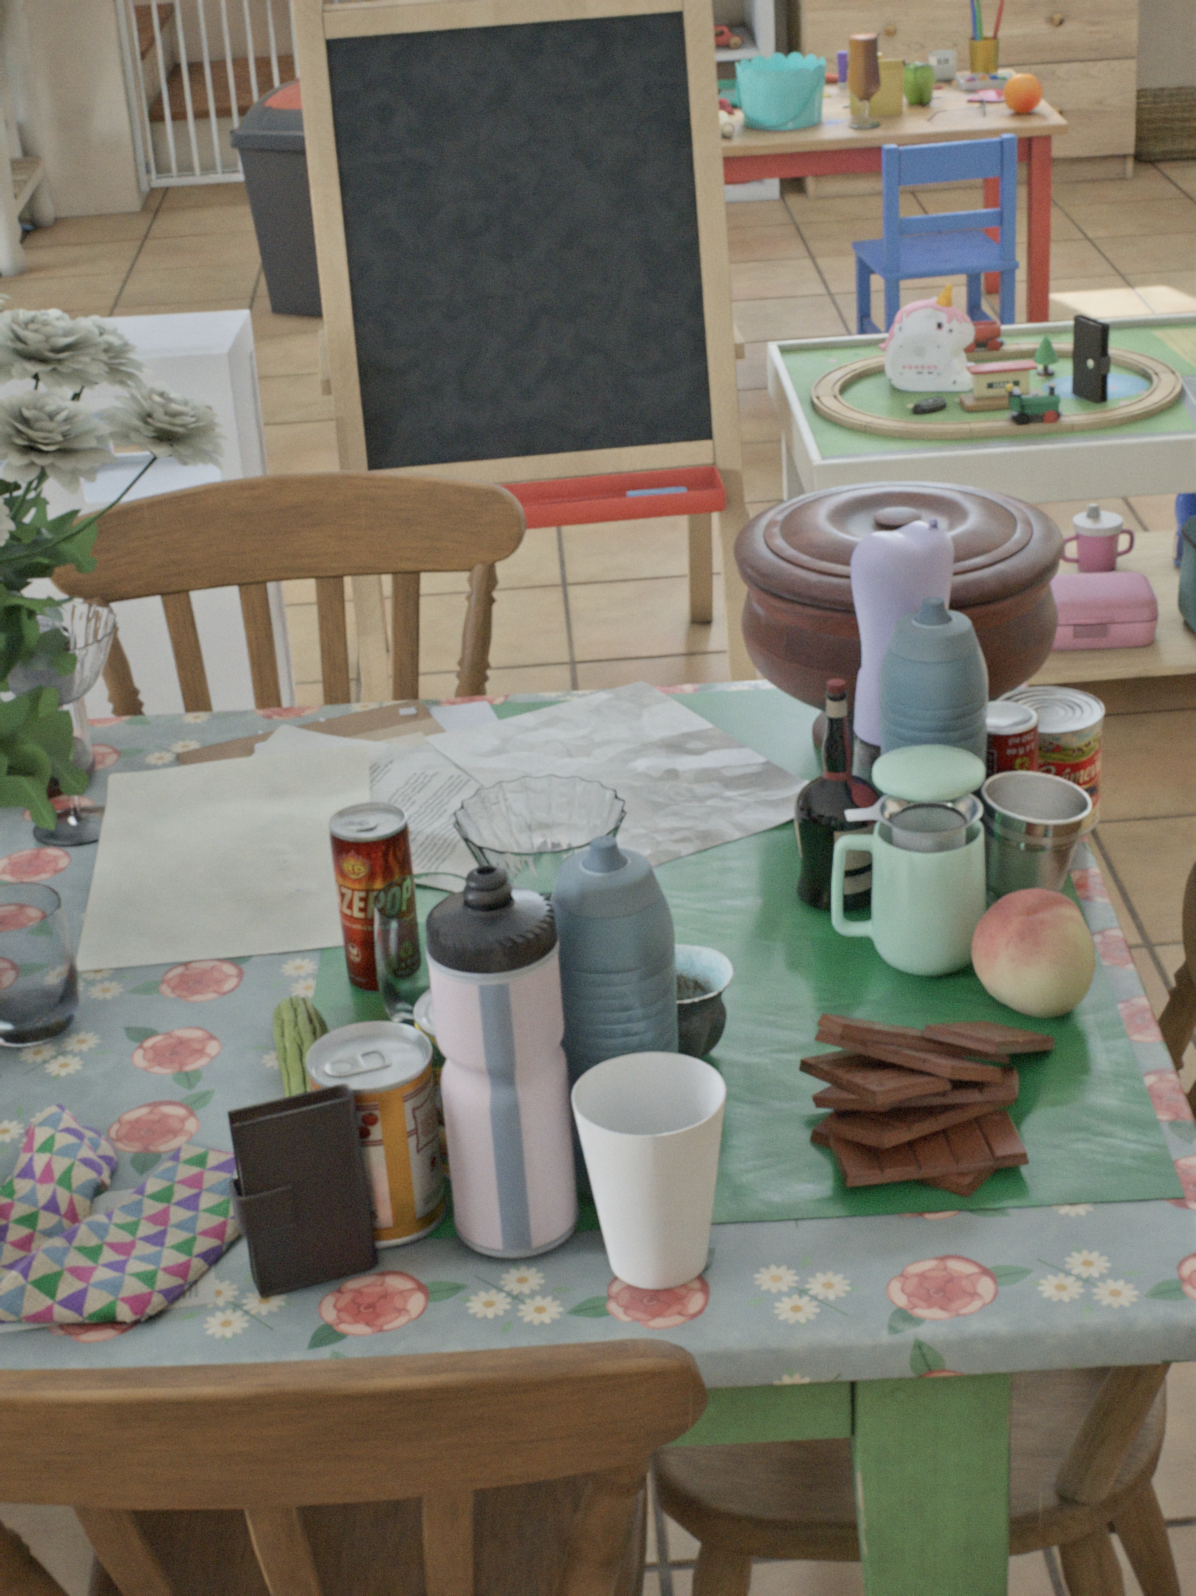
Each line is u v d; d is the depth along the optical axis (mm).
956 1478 1488
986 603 1911
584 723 2133
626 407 3703
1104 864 3456
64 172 7183
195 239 6893
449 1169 1552
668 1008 1471
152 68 7716
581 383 3689
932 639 1717
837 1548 1750
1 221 6595
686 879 1880
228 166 7635
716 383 3701
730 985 1741
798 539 1978
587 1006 1452
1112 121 6812
